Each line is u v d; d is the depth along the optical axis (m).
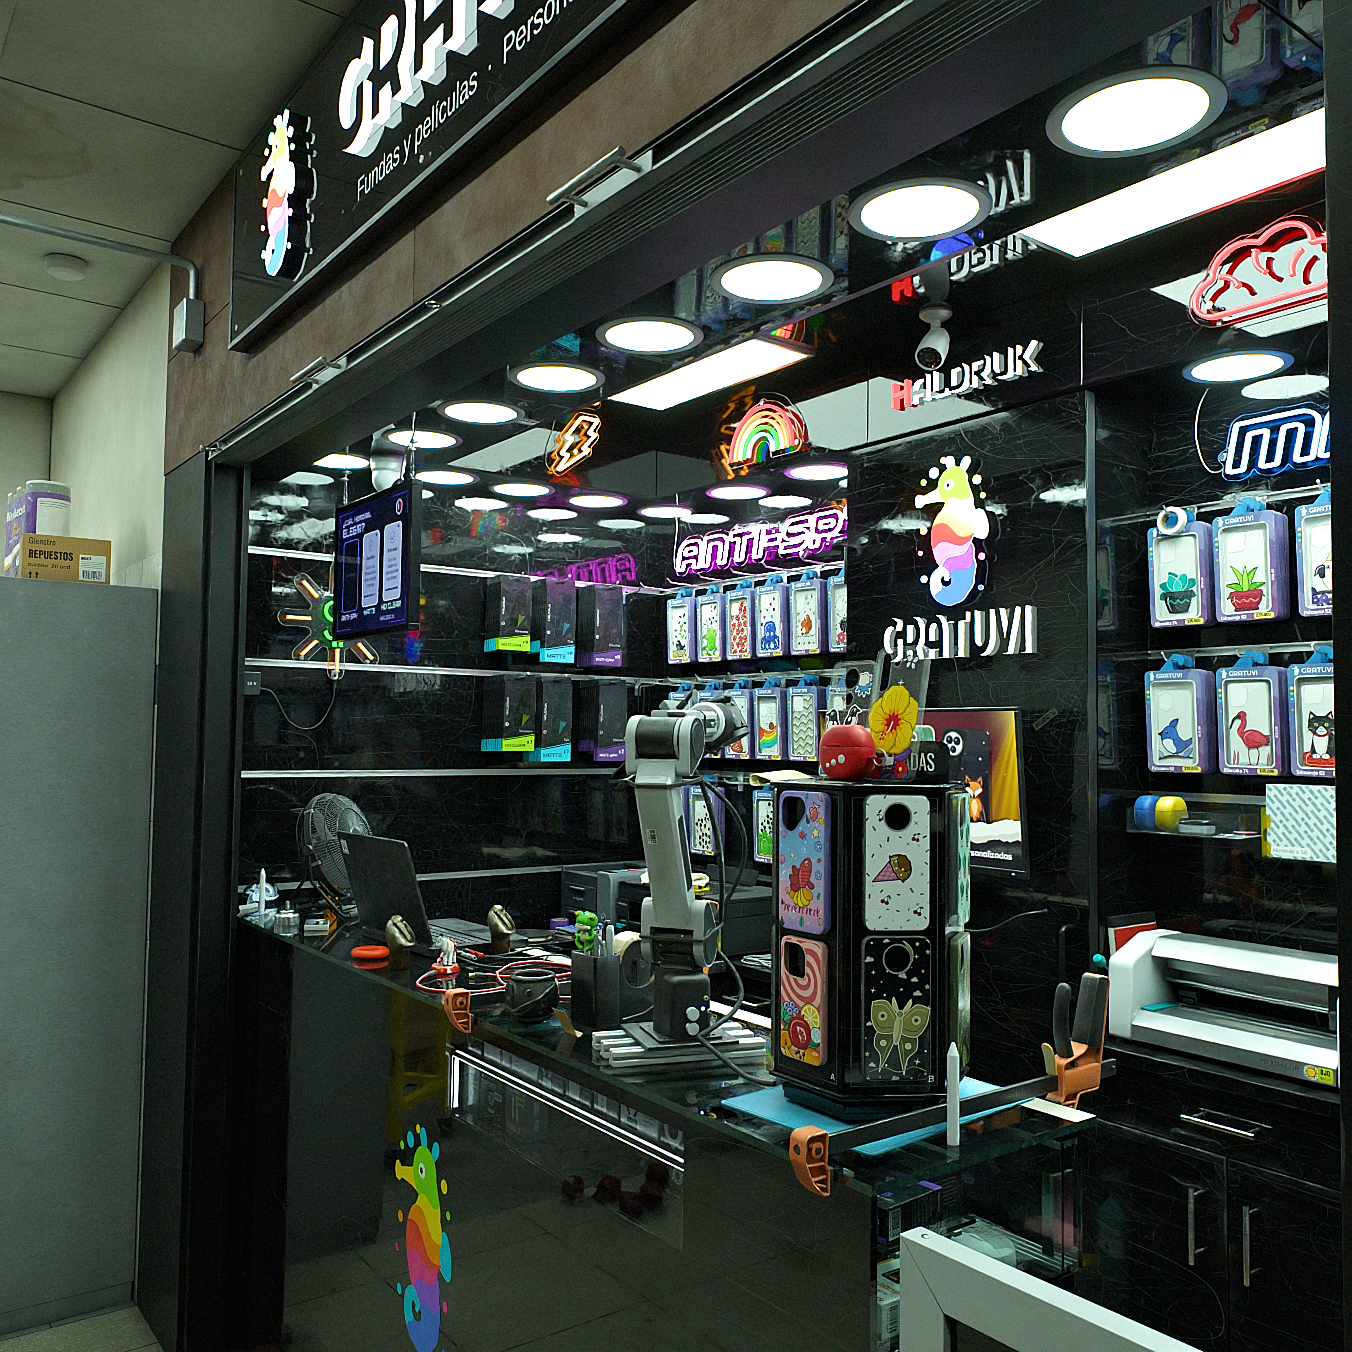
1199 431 2.339
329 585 3.108
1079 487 2.314
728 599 3.427
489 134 1.572
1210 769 2.261
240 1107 2.706
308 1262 2.326
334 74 2.022
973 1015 2.469
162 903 2.873
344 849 2.459
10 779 2.816
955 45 1.060
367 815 3.166
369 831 3.168
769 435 3.027
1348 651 0.708
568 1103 1.626
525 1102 1.734
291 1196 2.417
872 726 1.433
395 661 3.229
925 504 2.610
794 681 3.262
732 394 3.134
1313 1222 1.837
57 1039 2.858
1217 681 2.226
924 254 1.703
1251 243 2.026
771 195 1.415
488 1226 1.748
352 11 2.066
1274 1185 1.887
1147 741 2.339
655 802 1.523
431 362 2.063
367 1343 2.083
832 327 2.618
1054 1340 0.956
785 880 1.361
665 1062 1.541
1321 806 2.073
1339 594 0.714
